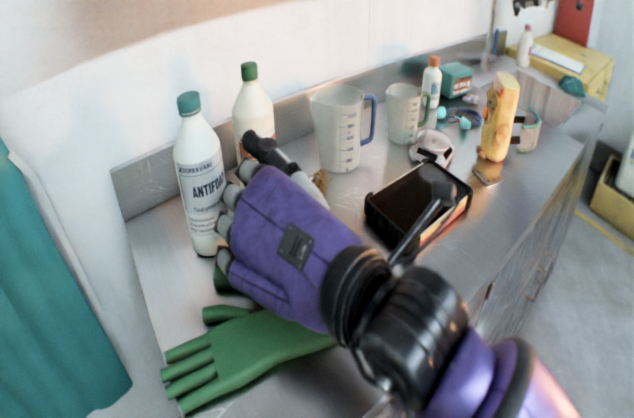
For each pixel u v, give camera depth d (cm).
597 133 121.2
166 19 63.2
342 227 39.7
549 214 90.5
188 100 51.6
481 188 77.1
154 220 70.9
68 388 71.1
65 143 58.3
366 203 68.0
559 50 166.8
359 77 100.4
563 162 85.7
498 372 26.4
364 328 33.0
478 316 71.4
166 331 51.6
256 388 45.5
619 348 140.0
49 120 54.7
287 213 41.3
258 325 50.1
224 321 50.7
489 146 83.2
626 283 169.0
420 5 108.7
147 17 60.6
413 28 110.7
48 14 48.2
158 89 67.5
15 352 57.8
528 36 137.2
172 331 51.7
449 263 61.1
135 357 87.3
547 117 134.6
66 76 54.3
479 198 74.5
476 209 71.8
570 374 135.6
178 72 69.0
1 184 47.9
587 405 123.5
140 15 59.6
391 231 63.8
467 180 79.4
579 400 125.9
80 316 68.1
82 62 55.5
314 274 37.8
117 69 60.5
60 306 63.4
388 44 106.0
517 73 140.0
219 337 48.4
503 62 147.2
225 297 56.7
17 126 50.8
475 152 88.6
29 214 54.2
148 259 62.7
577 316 157.7
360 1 92.6
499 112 78.5
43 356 64.1
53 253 60.0
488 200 73.9
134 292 80.5
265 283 41.1
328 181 79.7
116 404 88.1
